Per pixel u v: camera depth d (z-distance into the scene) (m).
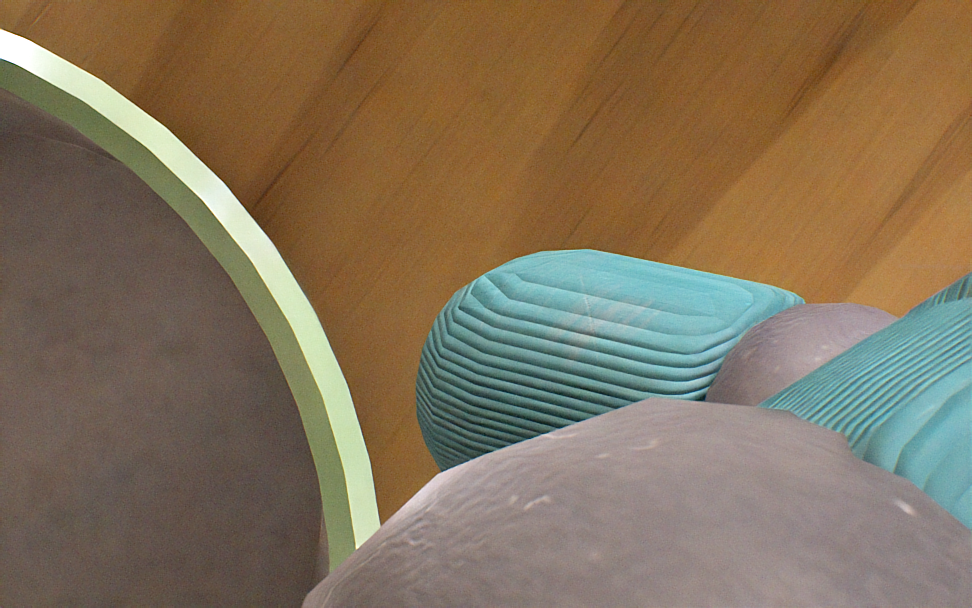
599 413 0.102
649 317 0.103
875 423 0.052
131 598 0.241
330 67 0.250
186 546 0.241
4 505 0.240
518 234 0.251
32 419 0.240
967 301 0.057
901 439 0.051
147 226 0.241
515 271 0.109
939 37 0.254
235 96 0.249
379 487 0.250
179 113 0.249
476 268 0.251
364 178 0.250
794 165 0.253
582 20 0.251
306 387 0.155
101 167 0.240
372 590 0.051
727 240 0.253
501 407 0.105
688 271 0.108
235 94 0.249
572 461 0.051
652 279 0.106
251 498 0.242
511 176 0.251
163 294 0.241
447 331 0.109
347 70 0.250
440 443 0.109
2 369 0.240
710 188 0.252
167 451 0.241
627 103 0.252
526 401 0.104
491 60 0.251
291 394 0.242
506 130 0.251
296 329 0.155
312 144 0.250
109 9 0.248
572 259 0.109
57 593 0.240
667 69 0.252
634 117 0.252
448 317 0.110
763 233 0.253
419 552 0.051
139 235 0.240
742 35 0.252
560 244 0.251
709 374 0.101
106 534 0.241
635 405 0.055
